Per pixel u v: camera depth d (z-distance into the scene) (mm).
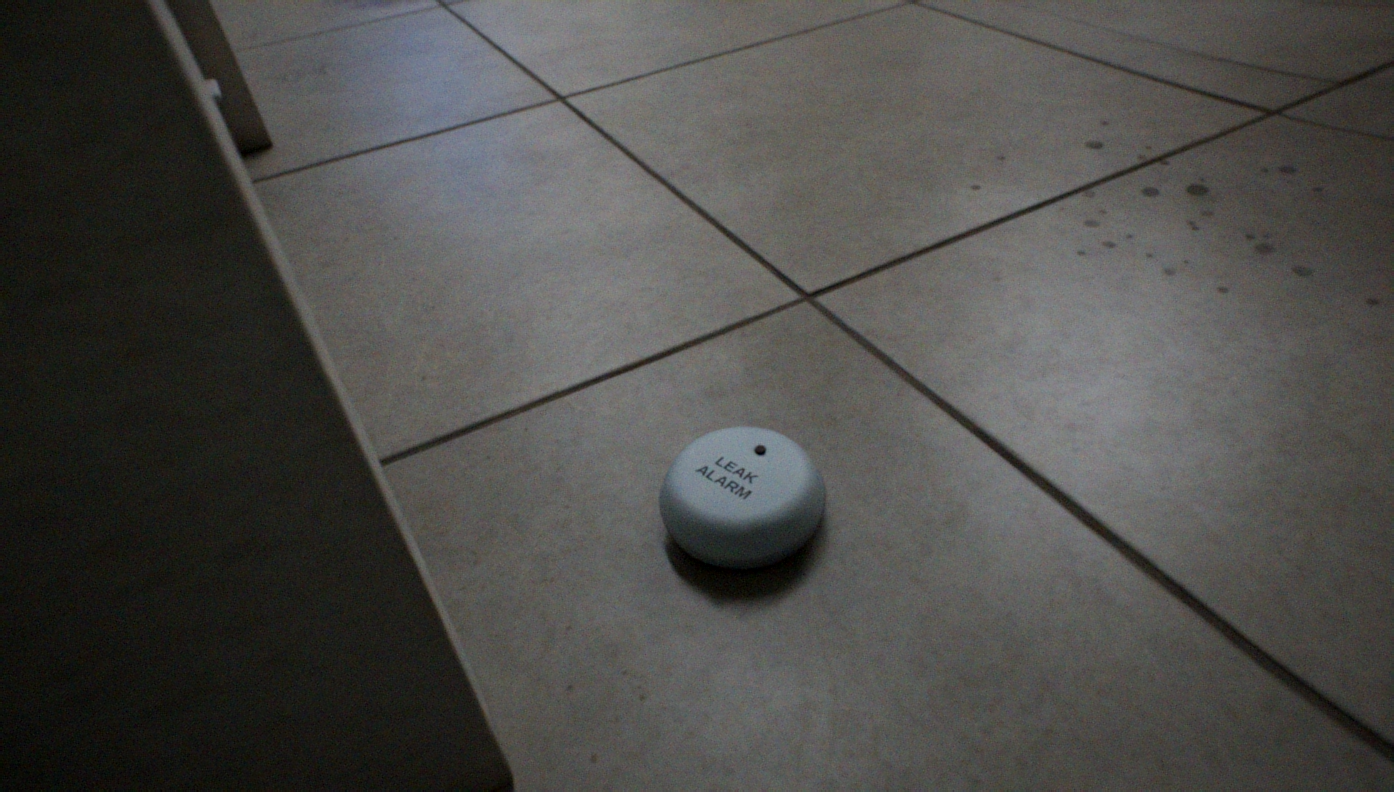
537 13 992
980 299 476
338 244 595
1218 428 383
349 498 195
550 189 634
